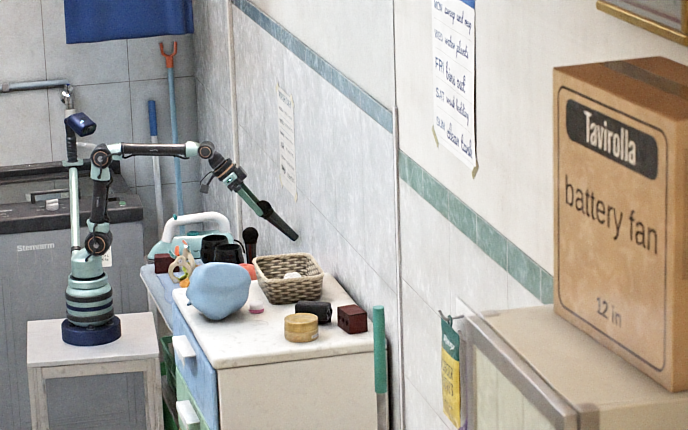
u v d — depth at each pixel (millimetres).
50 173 7362
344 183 5398
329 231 5627
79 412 7084
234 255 6325
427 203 4661
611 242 2743
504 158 4088
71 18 6878
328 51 5463
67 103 7384
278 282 5315
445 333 4479
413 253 4823
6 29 7328
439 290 4635
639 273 2675
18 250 6880
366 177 5160
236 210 6900
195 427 5315
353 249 5373
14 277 6901
